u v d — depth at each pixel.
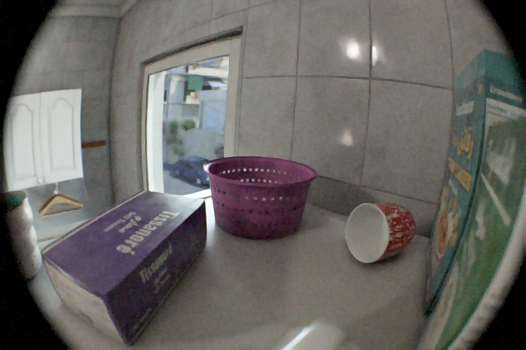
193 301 0.236
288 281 0.290
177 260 0.260
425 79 0.427
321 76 0.587
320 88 0.593
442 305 0.134
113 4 1.360
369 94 0.519
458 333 0.066
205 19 0.829
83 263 0.159
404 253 0.349
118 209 0.280
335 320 0.220
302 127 0.643
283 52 0.642
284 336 0.131
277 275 0.302
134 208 0.292
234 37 0.817
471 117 0.190
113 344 0.144
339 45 0.539
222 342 0.185
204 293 0.253
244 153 0.785
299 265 0.326
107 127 1.751
